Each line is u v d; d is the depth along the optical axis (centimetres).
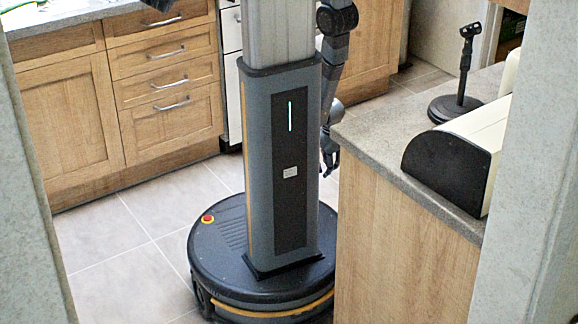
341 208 198.7
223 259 237.4
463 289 162.4
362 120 190.2
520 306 135.3
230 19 293.8
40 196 60.2
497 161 147.4
